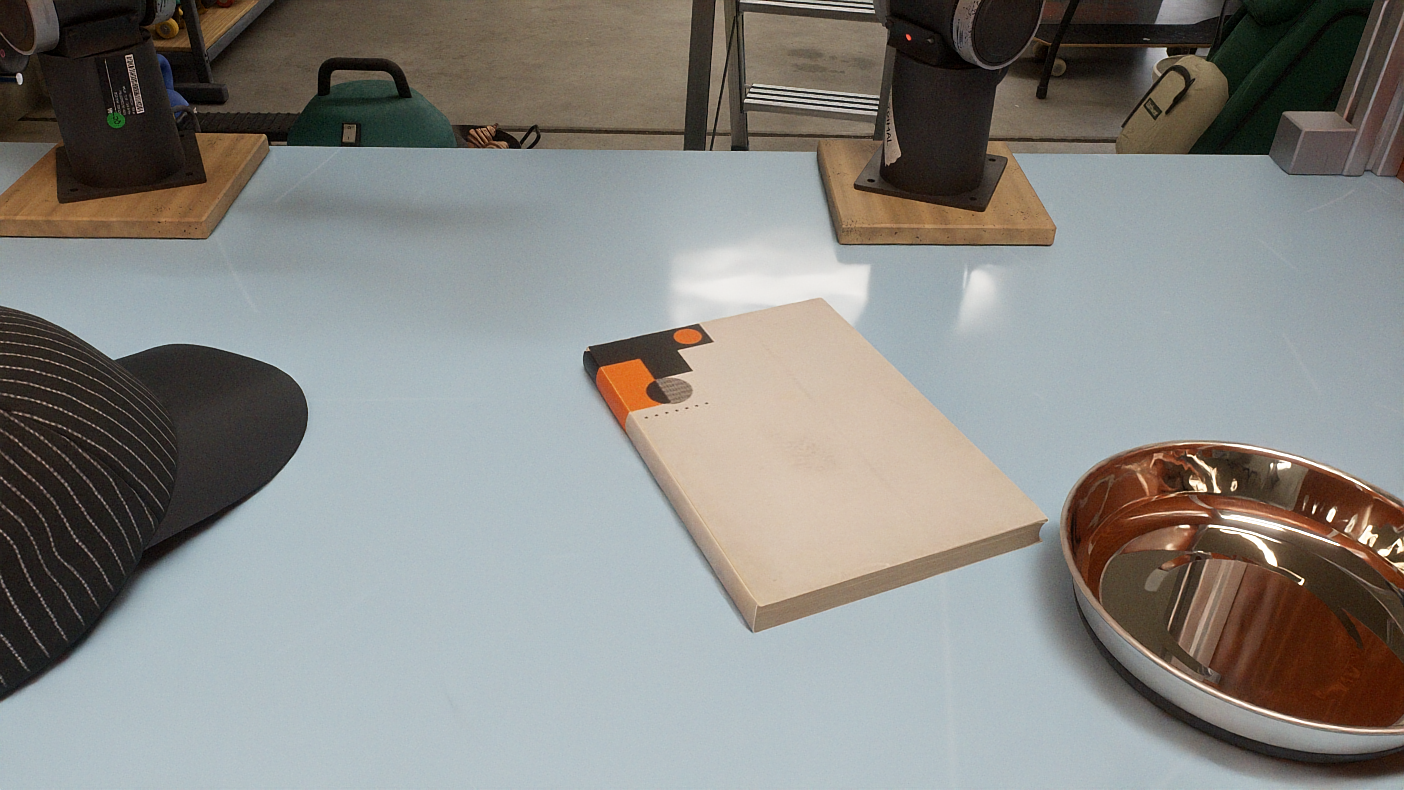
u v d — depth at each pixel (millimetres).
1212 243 765
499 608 481
